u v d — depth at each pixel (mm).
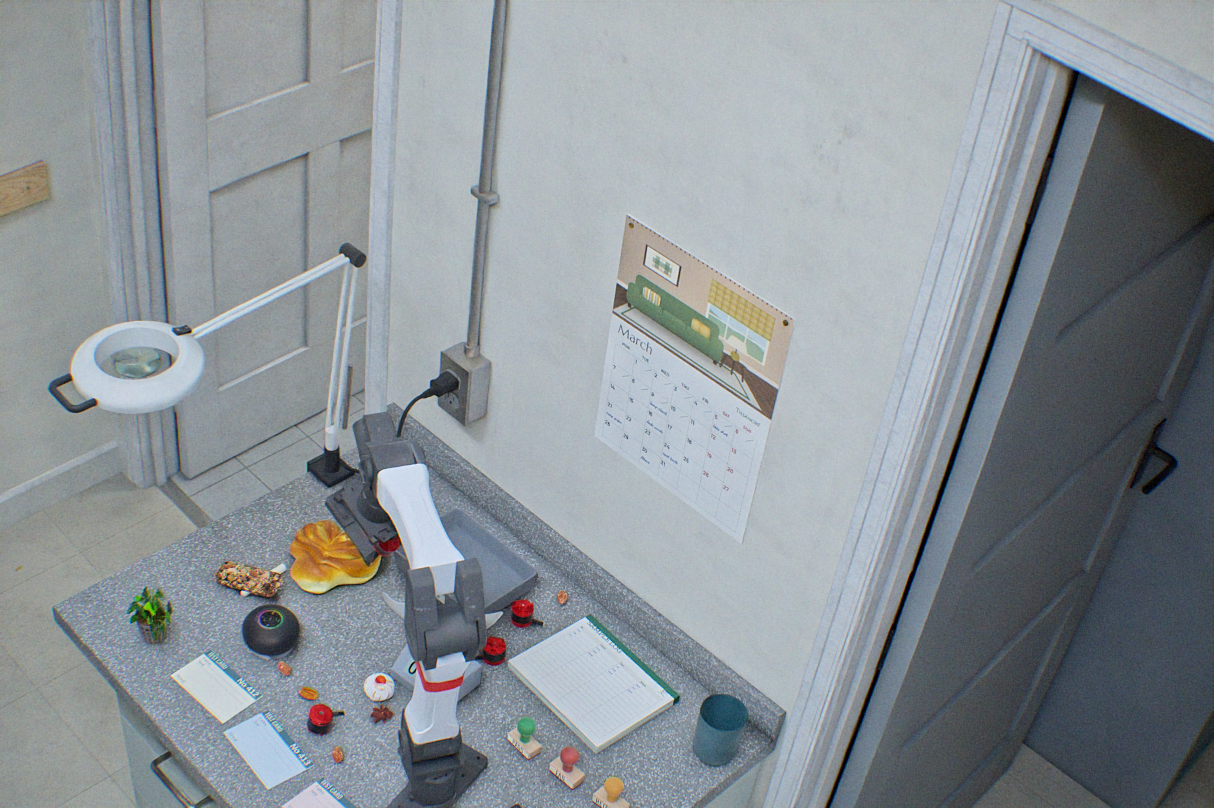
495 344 2449
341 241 3816
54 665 3321
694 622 2371
